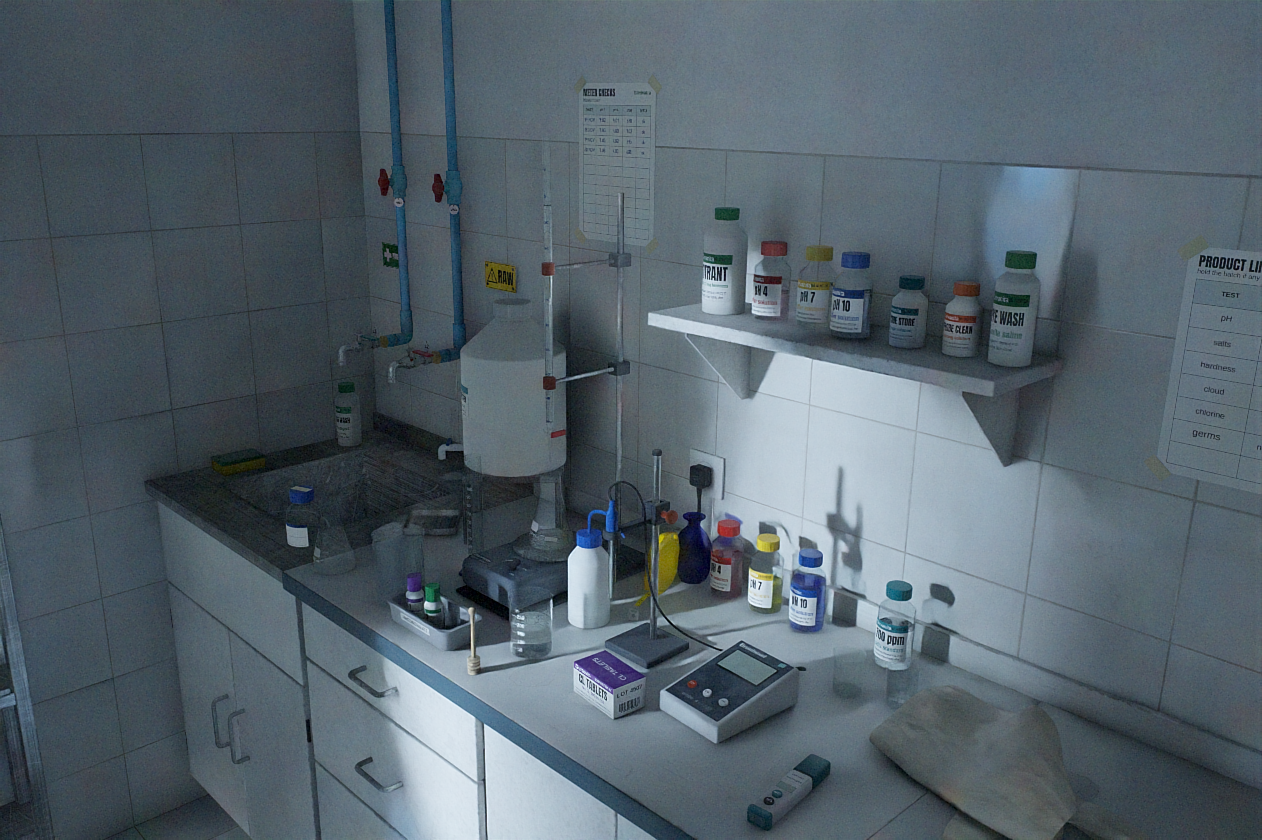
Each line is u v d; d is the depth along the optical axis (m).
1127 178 1.386
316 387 2.748
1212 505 1.389
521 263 2.318
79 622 2.455
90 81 2.232
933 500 1.688
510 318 2.088
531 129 2.212
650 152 1.979
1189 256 1.348
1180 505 1.417
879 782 1.409
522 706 1.577
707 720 1.486
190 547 2.412
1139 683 1.504
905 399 1.690
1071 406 1.498
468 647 1.745
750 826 1.320
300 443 2.751
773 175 1.790
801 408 1.843
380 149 2.630
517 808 1.621
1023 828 1.284
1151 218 1.374
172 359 2.475
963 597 1.683
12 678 2.208
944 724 1.458
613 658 1.614
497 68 2.253
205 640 2.458
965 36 1.507
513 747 1.596
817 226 1.747
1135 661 1.502
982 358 1.479
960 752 1.414
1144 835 1.282
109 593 2.489
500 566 1.881
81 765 2.530
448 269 2.520
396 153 2.488
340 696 1.995
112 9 2.232
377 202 2.686
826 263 1.748
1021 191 1.490
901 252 1.645
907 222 1.627
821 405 1.811
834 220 1.721
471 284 2.465
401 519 2.275
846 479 1.803
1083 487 1.508
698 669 1.592
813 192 1.739
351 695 1.961
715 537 2.053
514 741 1.544
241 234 2.526
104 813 2.595
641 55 1.954
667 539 1.910
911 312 1.514
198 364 2.520
